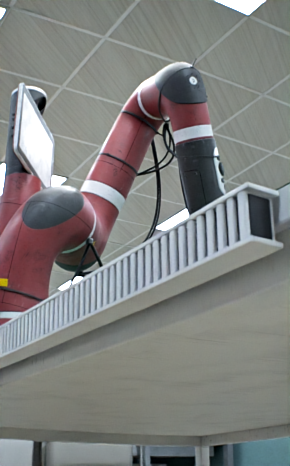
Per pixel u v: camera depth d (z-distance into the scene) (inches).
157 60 157.17
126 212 244.70
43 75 162.20
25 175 52.81
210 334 31.54
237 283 20.23
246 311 21.27
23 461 91.91
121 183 59.98
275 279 18.76
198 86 56.95
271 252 18.37
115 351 27.17
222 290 20.82
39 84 165.81
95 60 156.77
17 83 165.01
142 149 62.04
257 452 137.46
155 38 149.03
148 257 22.01
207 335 31.74
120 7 138.46
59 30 145.47
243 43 150.66
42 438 85.41
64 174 214.74
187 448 139.65
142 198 233.16
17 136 49.95
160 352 35.54
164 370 41.06
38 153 55.54
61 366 30.55
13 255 48.62
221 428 85.98
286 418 75.32
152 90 59.20
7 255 48.74
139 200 234.73
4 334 33.01
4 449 99.32
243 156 204.12
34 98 55.55
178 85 56.59
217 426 82.66
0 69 158.78
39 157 55.79
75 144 196.03
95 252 53.87
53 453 92.75
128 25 144.41
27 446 92.25
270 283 18.91
